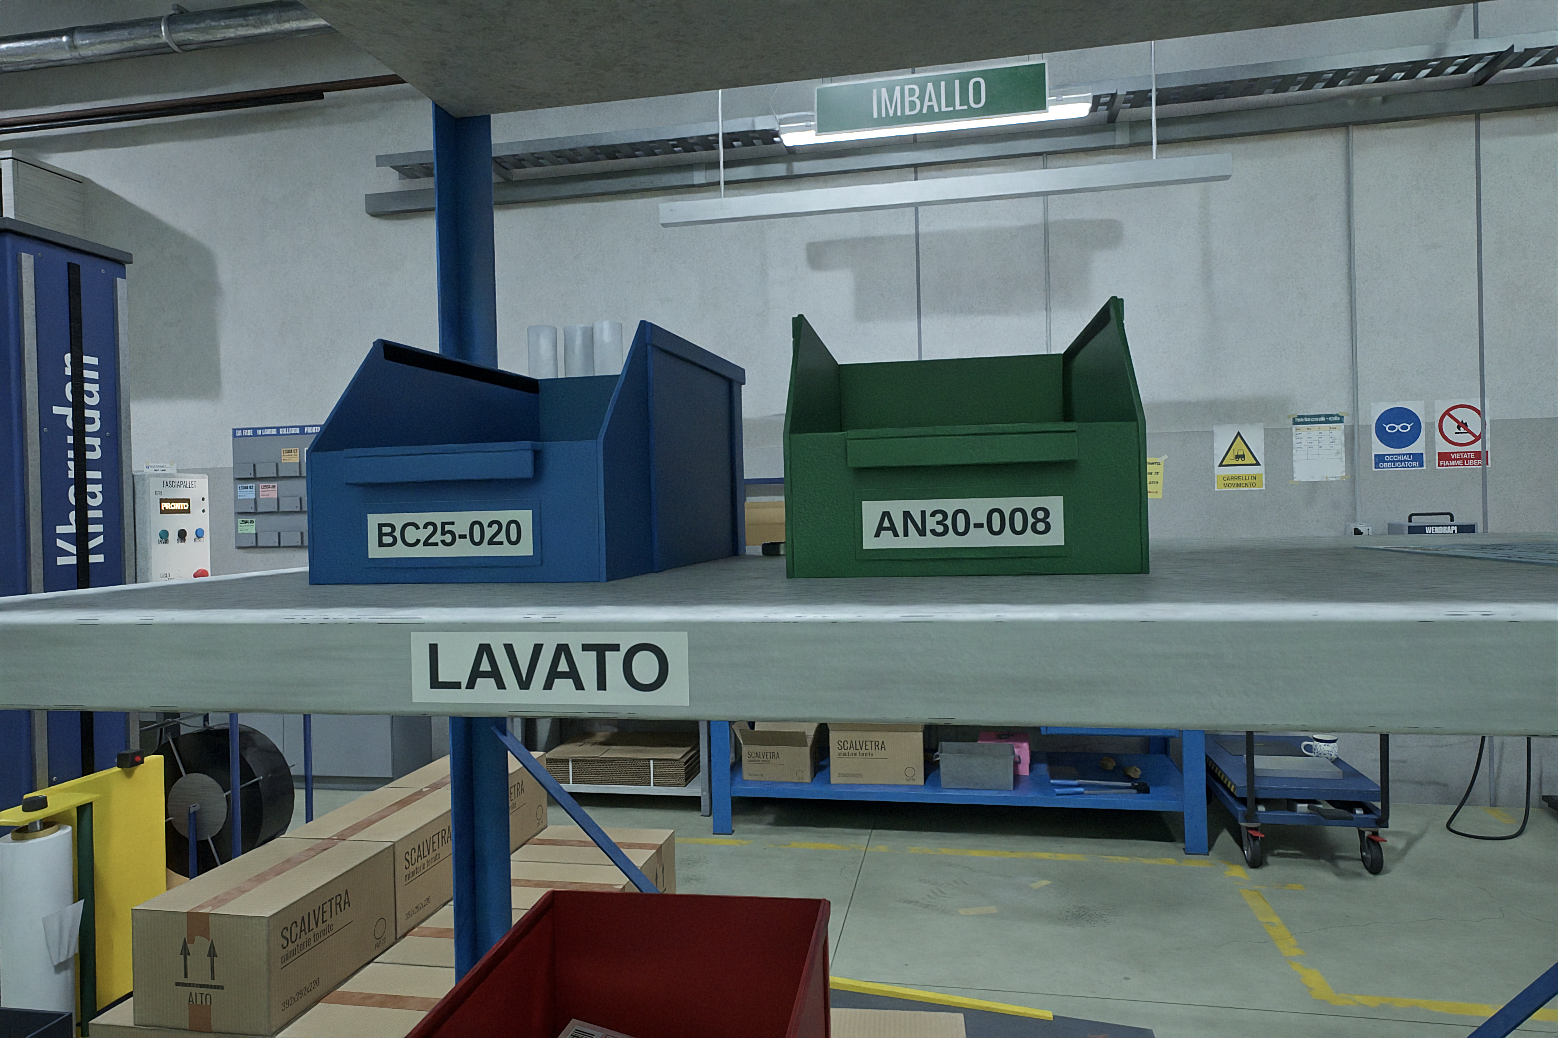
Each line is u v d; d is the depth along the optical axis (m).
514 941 0.673
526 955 0.692
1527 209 4.230
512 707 0.302
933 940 3.095
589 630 0.297
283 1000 1.837
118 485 2.692
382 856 2.143
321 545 0.461
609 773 4.496
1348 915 3.213
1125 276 4.545
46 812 2.284
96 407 2.631
